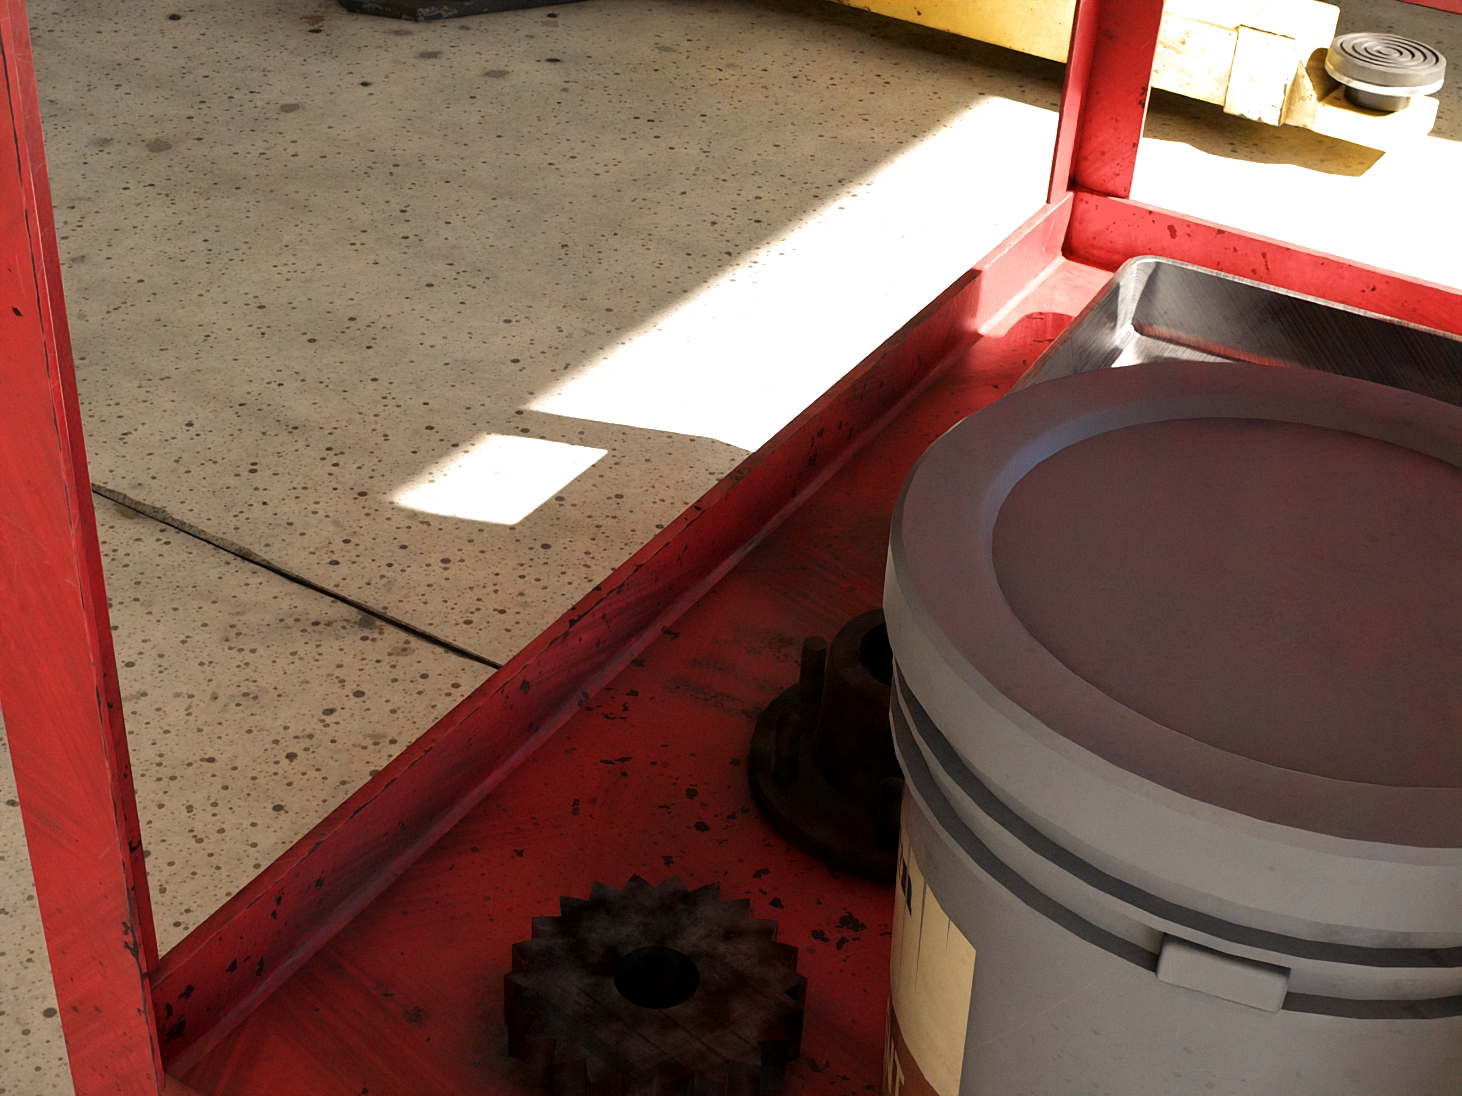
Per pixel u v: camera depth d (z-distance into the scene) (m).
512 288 1.741
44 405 0.535
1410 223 1.969
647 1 2.385
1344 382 0.652
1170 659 0.530
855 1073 0.768
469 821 0.874
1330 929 0.490
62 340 0.586
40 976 1.051
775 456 1.065
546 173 1.949
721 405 1.592
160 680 1.264
